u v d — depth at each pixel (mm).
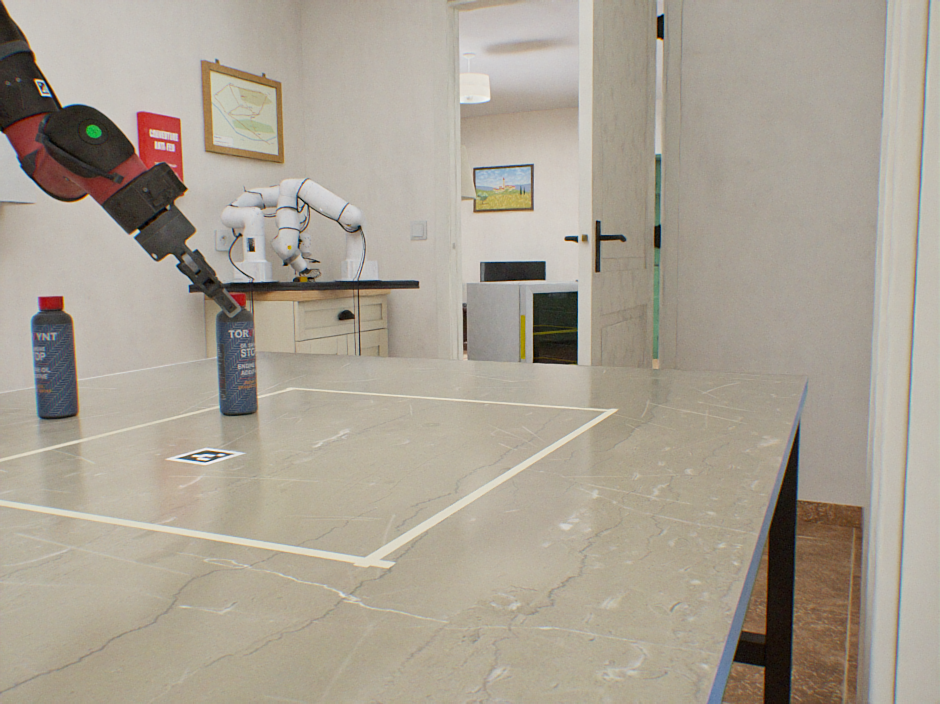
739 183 3022
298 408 1283
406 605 548
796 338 2994
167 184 1152
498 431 1095
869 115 2817
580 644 490
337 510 757
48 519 741
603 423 1140
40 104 1209
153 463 943
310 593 569
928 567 450
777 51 2920
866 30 2793
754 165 2993
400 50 3566
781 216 2972
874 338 1669
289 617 531
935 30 422
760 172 2987
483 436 1066
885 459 458
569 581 585
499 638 498
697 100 3055
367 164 3698
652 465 908
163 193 1151
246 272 3104
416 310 3669
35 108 1203
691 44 3043
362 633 507
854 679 1909
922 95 432
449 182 3531
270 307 3145
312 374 1665
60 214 2693
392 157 3639
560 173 8592
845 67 2833
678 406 1263
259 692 439
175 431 1119
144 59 2976
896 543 460
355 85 3682
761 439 1030
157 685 448
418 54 3530
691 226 3113
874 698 474
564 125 8518
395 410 1257
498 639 497
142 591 576
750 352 3069
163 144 3018
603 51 2430
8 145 2363
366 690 440
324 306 3242
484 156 8942
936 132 427
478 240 9080
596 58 2330
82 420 1205
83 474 897
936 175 429
